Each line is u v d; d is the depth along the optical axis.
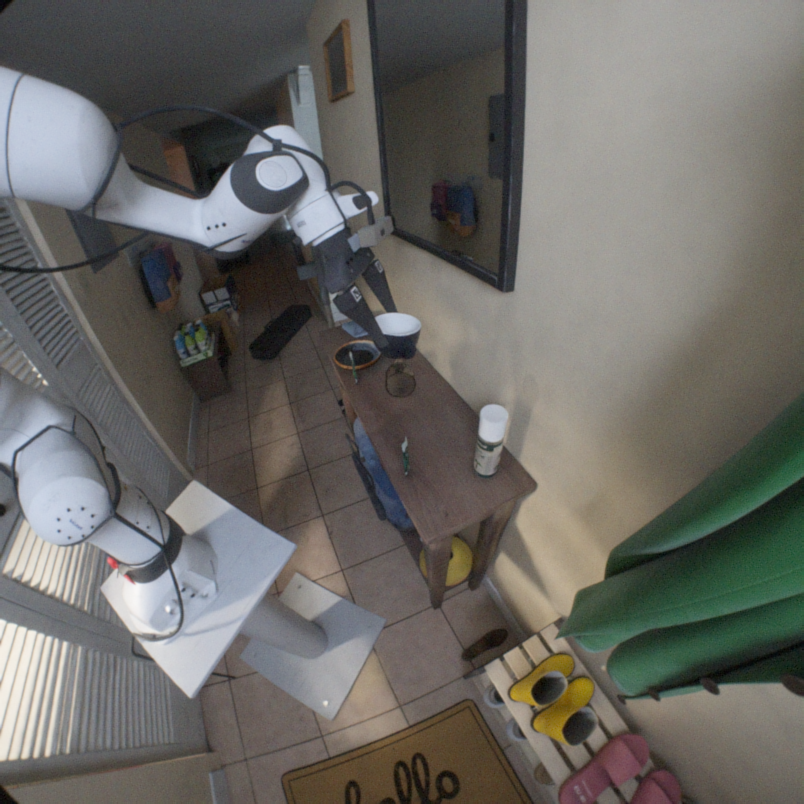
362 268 0.486
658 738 0.420
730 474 0.157
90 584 0.644
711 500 0.166
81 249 0.957
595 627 0.278
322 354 2.563
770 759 0.211
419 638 1.067
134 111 1.369
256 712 0.828
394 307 0.574
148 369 1.482
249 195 0.310
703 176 0.204
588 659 0.634
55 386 0.748
